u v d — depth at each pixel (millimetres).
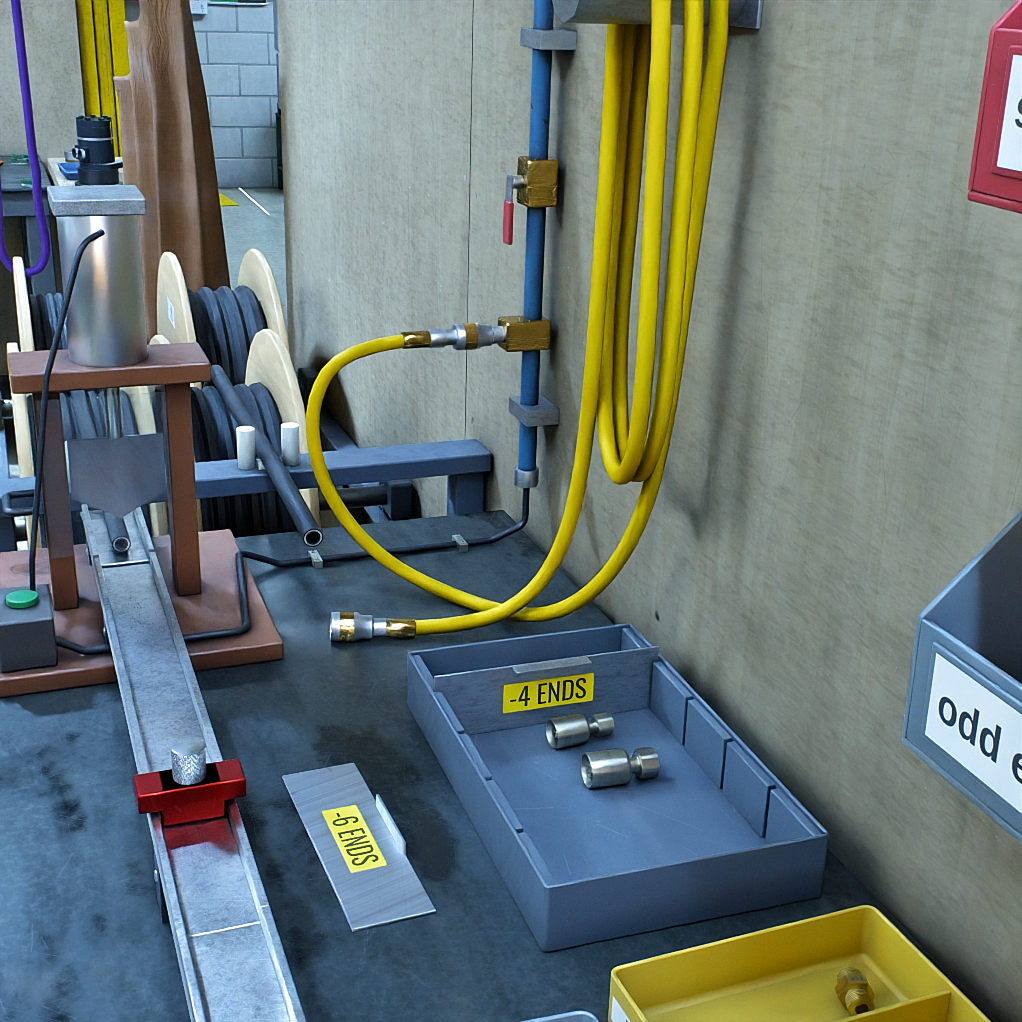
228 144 9536
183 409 1374
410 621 1408
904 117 946
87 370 1310
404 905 1015
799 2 1051
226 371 2478
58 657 1313
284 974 850
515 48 1602
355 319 2441
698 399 1264
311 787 1153
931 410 949
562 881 1044
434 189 1940
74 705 1271
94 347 1312
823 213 1047
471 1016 915
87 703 1275
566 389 1558
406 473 1778
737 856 1000
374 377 2357
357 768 1182
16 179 4014
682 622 1340
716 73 1097
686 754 1216
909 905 1033
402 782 1169
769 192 1116
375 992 934
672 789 1164
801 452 1109
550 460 1626
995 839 932
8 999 919
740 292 1174
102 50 4493
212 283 2945
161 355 1363
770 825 1086
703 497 1274
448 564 1588
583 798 1147
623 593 1465
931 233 931
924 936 1019
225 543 1574
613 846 1087
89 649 1314
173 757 1000
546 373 1610
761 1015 919
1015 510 880
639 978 905
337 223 2495
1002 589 583
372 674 1341
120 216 1280
